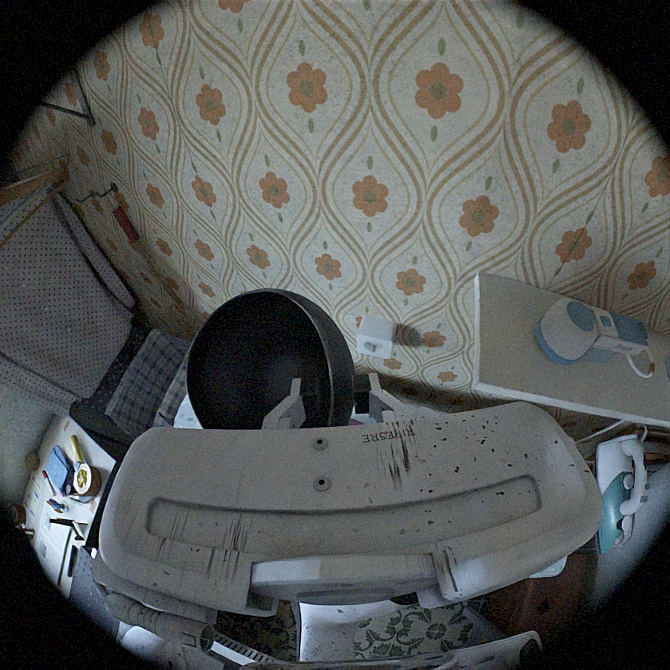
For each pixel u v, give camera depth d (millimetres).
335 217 337
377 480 83
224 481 84
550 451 79
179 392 671
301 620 183
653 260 183
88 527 503
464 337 452
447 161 229
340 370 150
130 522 63
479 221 272
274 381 244
